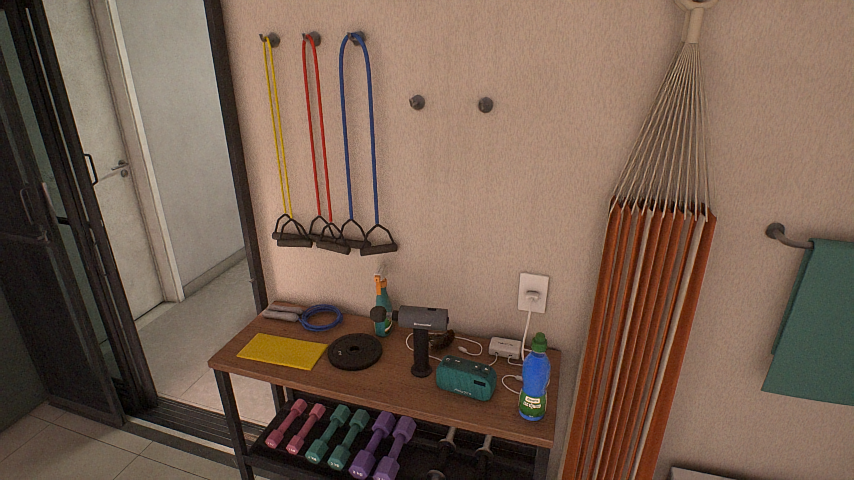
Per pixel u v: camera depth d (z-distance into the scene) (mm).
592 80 1090
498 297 1394
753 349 1216
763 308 1167
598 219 1213
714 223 1009
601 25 1040
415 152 1297
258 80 1360
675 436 1392
